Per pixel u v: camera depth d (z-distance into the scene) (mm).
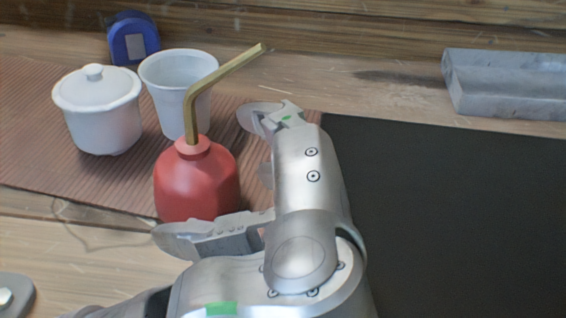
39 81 668
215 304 214
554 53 708
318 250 225
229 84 684
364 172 482
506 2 679
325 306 205
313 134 301
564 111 622
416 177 480
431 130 540
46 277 432
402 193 462
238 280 230
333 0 710
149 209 491
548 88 690
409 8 703
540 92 681
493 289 383
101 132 514
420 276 390
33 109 617
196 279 233
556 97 672
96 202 496
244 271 235
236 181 471
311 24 738
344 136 526
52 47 752
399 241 417
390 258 402
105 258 449
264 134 382
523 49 719
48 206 497
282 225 249
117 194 506
